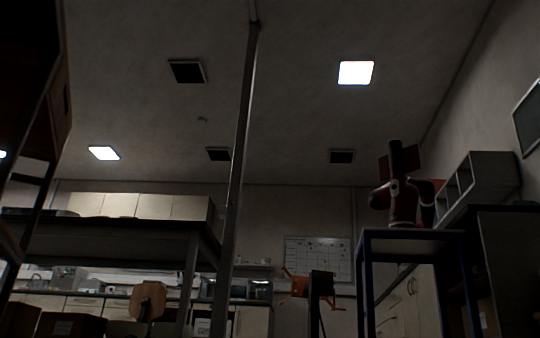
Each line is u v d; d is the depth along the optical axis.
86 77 3.822
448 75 3.482
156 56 3.501
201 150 4.958
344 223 5.355
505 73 2.589
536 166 2.209
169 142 4.831
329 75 3.579
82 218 1.986
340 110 4.036
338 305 4.863
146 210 5.308
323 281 2.805
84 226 2.017
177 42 3.334
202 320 4.375
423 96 3.757
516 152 2.427
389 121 4.153
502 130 2.610
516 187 2.382
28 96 1.011
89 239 2.256
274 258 5.199
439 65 3.380
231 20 3.088
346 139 4.518
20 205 5.859
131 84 3.874
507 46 2.571
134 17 3.123
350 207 5.457
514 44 2.482
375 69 3.473
